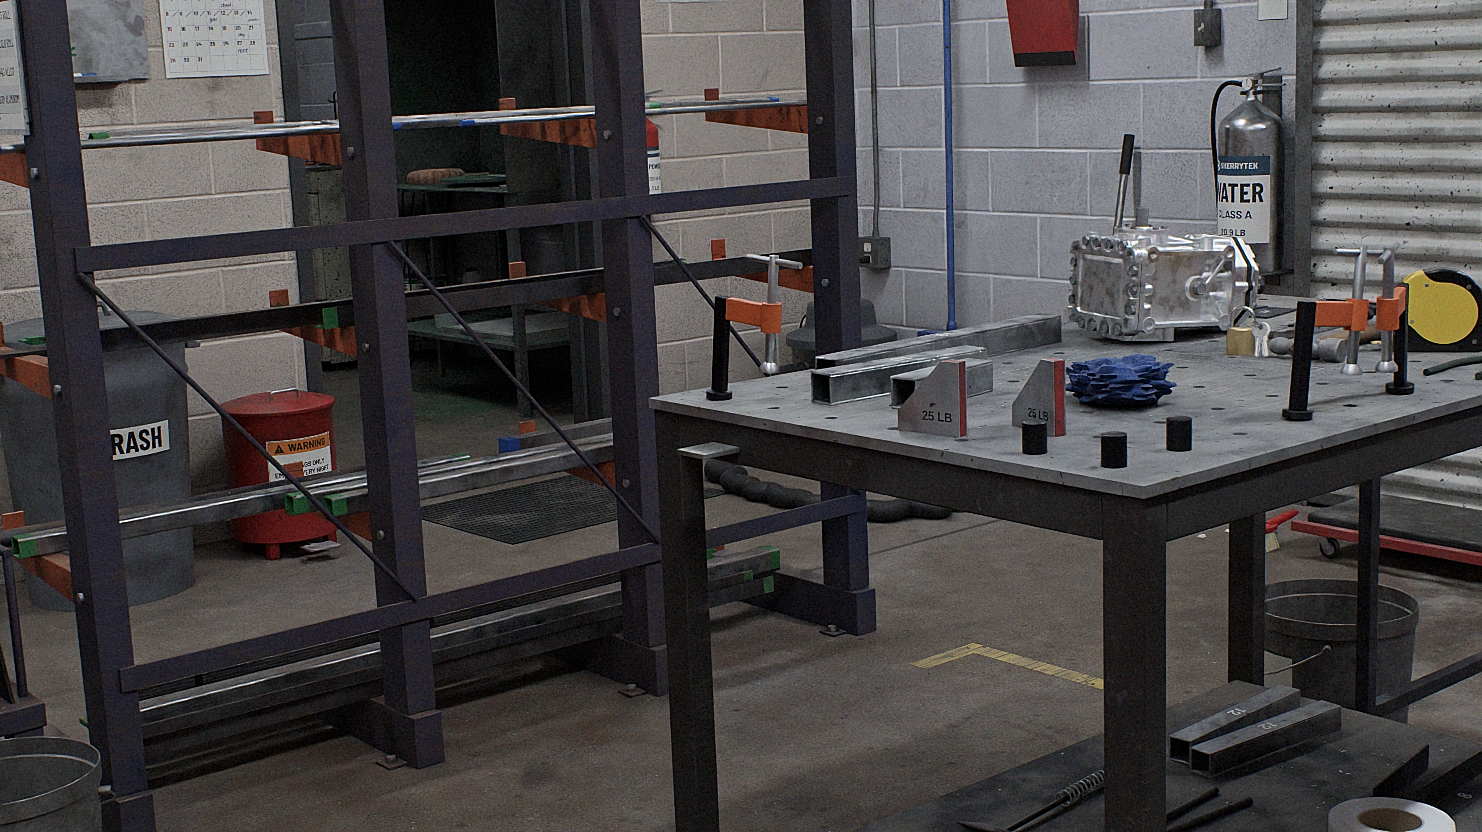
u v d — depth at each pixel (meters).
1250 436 1.916
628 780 3.364
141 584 4.654
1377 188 4.872
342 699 3.527
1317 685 3.248
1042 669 3.877
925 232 6.251
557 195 7.904
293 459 5.005
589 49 5.902
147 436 4.601
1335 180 4.978
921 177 6.228
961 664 3.934
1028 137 5.841
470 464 3.702
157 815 3.290
